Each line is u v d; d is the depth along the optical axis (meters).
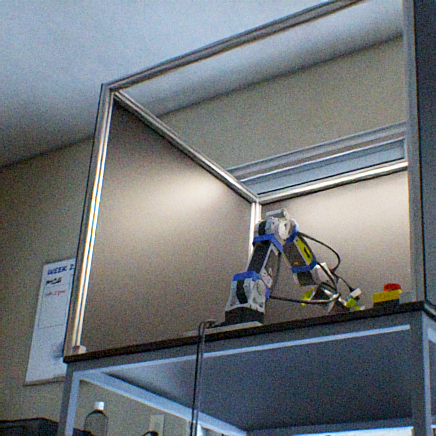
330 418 2.915
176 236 3.113
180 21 3.573
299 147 3.636
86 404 3.749
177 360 2.328
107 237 2.802
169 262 3.048
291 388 2.615
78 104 4.181
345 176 3.376
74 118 4.296
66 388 2.489
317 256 3.336
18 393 4.016
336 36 3.593
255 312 2.350
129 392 2.680
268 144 3.741
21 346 4.130
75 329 2.555
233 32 3.614
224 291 3.296
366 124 3.484
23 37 3.738
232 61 3.793
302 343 2.131
